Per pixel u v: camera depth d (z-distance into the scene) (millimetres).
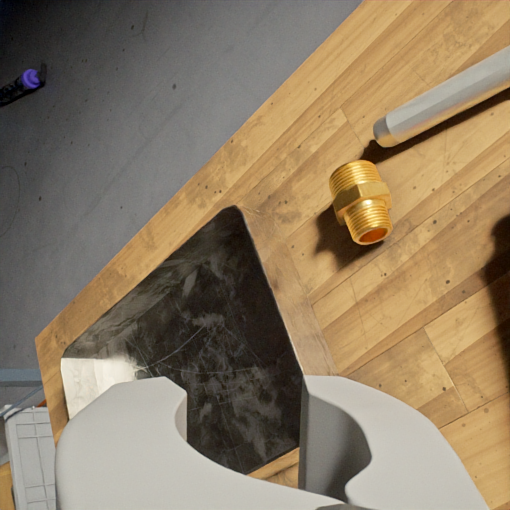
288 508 104
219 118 1746
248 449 363
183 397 155
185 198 438
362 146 344
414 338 305
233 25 1765
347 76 358
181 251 391
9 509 1751
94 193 2119
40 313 2239
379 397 158
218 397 385
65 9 2459
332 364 332
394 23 341
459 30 314
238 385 376
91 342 460
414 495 109
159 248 449
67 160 2273
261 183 391
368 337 323
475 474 276
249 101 1674
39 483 1599
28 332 2276
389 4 345
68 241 2185
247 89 1687
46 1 2582
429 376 297
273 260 349
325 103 366
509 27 297
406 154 324
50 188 2326
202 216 423
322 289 347
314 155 365
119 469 115
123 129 2059
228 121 1719
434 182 311
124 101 2080
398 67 335
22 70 2636
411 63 330
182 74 1889
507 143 289
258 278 378
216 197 417
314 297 350
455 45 314
